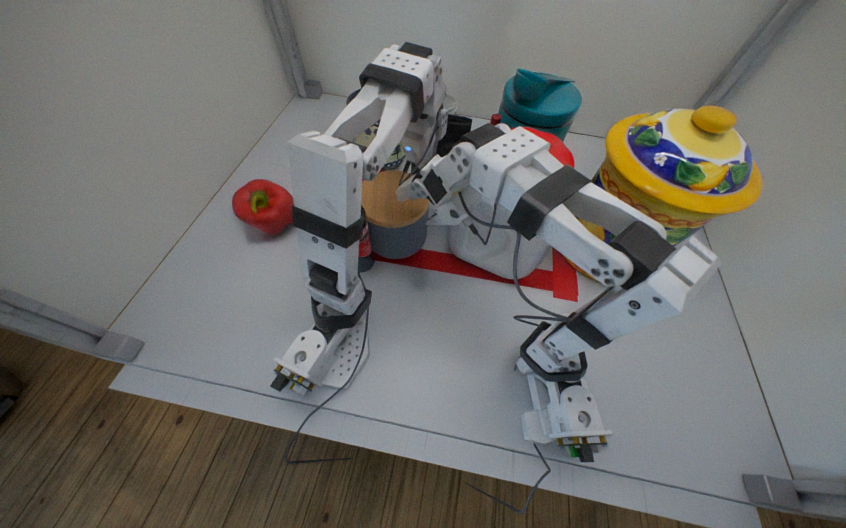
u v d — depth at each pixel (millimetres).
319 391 368
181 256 458
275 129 625
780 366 378
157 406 1102
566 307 443
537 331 357
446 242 494
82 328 342
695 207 310
